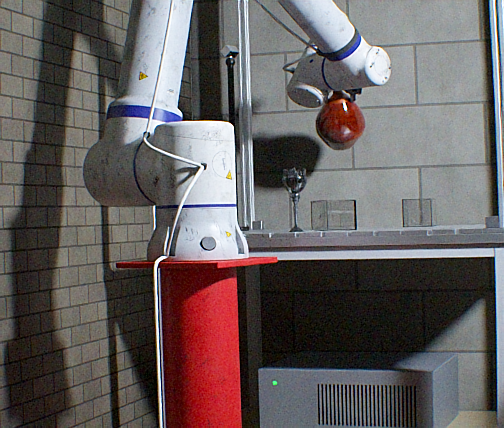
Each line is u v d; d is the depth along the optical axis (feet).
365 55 8.491
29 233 7.942
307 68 8.883
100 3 9.196
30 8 8.022
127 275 9.587
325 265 10.843
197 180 6.971
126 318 9.534
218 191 7.019
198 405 6.977
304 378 8.970
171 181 7.010
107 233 9.224
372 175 10.700
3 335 7.529
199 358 6.978
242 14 10.652
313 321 10.882
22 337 7.784
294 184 8.488
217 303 7.013
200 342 6.978
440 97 10.499
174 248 6.998
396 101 10.625
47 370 8.121
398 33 10.614
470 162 10.419
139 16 7.624
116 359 9.303
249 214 10.642
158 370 6.787
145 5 7.620
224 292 7.047
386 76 8.641
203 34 11.205
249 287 10.602
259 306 10.642
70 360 8.487
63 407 8.337
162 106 7.470
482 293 10.391
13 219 7.725
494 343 10.358
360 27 10.724
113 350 9.253
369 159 10.708
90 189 7.609
